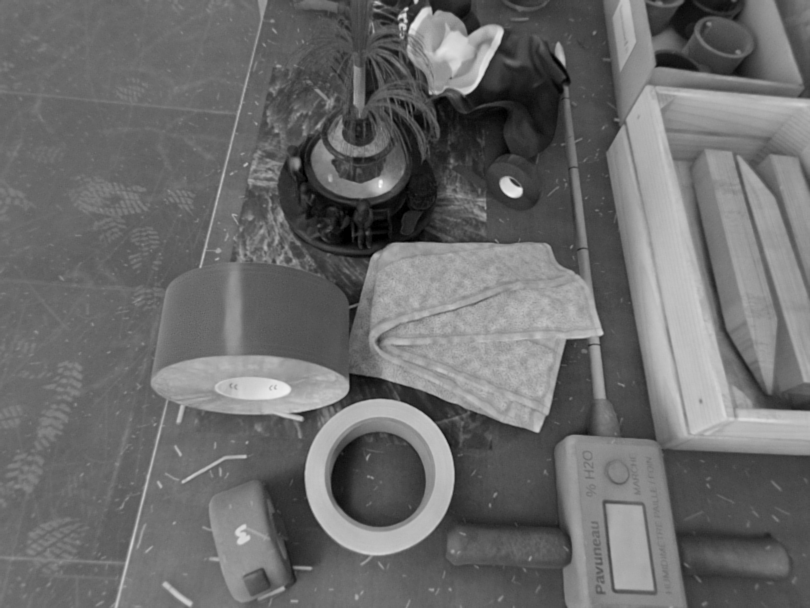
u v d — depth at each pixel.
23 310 1.318
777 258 0.505
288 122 0.610
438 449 0.425
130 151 1.555
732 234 0.513
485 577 0.424
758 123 0.574
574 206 0.564
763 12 0.664
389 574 0.419
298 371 0.375
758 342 0.468
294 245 0.540
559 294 0.508
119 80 1.670
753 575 0.417
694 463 0.479
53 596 1.065
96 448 1.193
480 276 0.505
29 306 1.324
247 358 0.349
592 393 0.499
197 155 1.570
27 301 1.329
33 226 1.421
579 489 0.419
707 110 0.560
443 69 0.632
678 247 0.467
